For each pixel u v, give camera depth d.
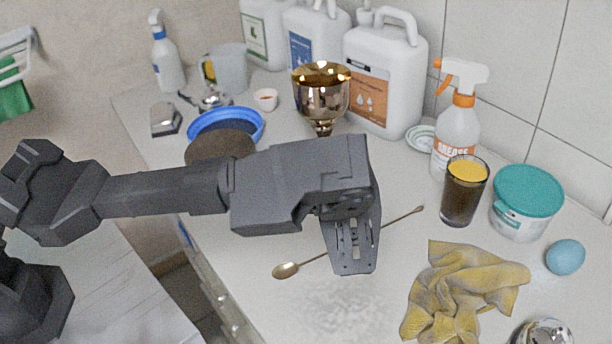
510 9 0.620
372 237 0.424
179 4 1.164
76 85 1.090
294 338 0.514
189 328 0.545
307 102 0.684
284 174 0.300
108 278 0.626
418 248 0.620
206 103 0.984
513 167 0.630
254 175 0.305
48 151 0.366
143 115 1.047
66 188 0.364
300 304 0.559
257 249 0.650
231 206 0.303
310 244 0.650
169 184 0.330
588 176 0.609
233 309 0.903
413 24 0.717
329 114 0.693
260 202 0.295
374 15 0.782
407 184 0.744
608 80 0.514
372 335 0.507
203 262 0.985
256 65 1.234
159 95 1.134
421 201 0.704
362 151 0.296
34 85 1.008
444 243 0.619
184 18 1.198
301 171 0.297
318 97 0.669
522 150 0.723
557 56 0.580
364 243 0.385
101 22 1.047
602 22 0.484
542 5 0.563
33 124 1.057
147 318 0.561
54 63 1.017
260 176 0.303
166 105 0.971
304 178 0.295
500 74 0.699
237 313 0.871
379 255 0.617
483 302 0.485
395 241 0.637
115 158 1.286
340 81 0.748
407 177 0.760
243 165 0.310
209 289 0.717
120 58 1.136
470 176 0.597
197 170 0.329
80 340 0.527
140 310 0.573
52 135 1.111
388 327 0.514
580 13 0.511
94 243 0.693
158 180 0.338
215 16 1.257
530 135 0.693
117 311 0.571
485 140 0.798
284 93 1.070
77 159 1.201
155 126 0.932
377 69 0.774
